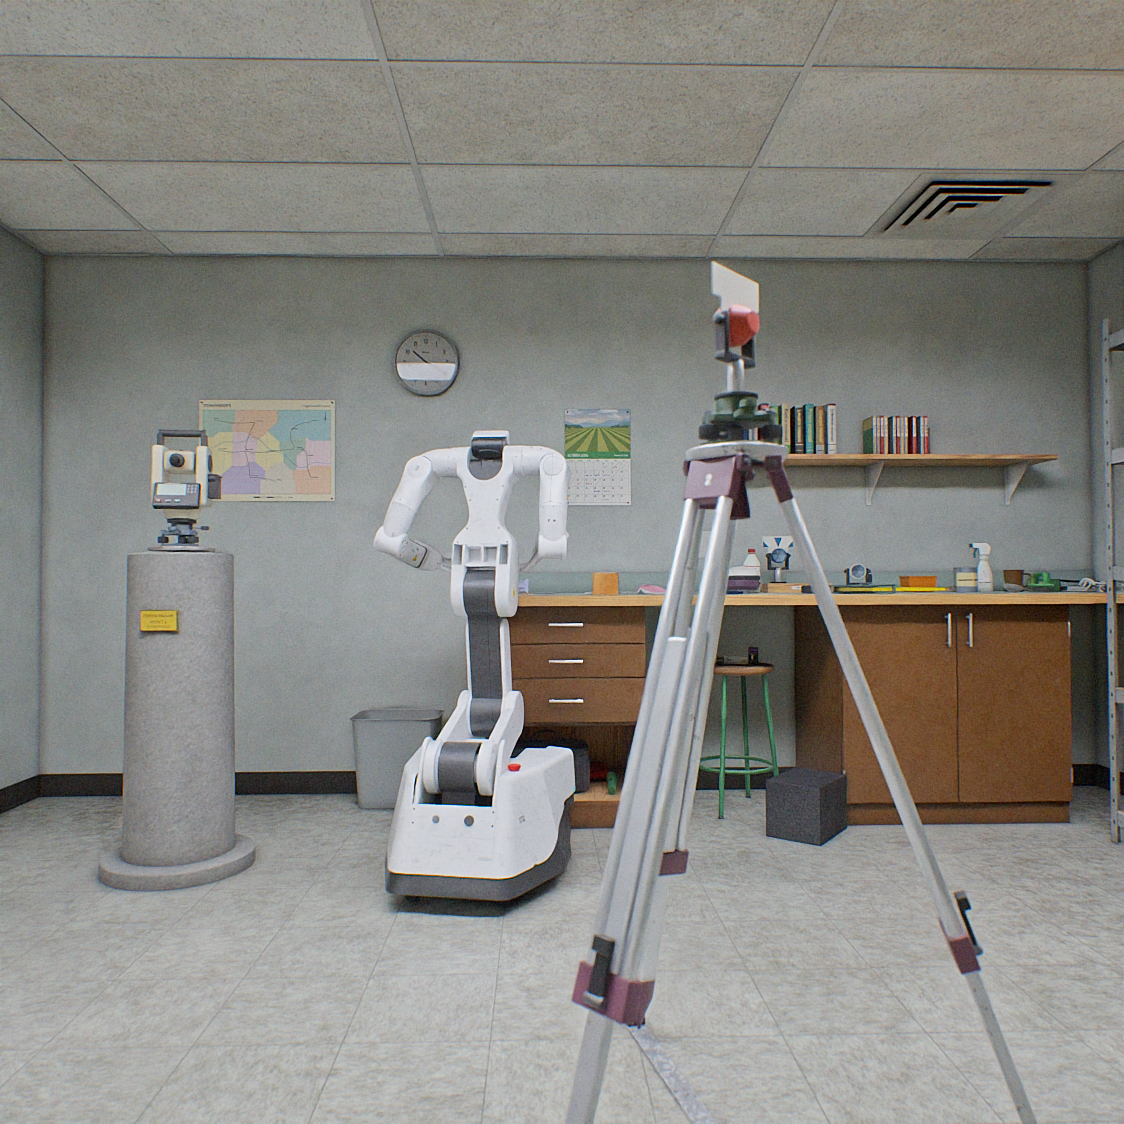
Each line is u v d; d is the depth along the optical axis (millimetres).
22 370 3735
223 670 2872
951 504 4001
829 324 4004
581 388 3964
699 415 3977
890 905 2528
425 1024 1857
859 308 4010
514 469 2888
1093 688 3999
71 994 1999
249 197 3341
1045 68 2517
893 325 4012
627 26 2320
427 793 2629
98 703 3870
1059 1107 1557
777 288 4001
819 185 3257
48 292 3906
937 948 2231
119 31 2333
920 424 3844
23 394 3742
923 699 3348
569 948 2239
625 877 1187
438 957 2189
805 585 3431
